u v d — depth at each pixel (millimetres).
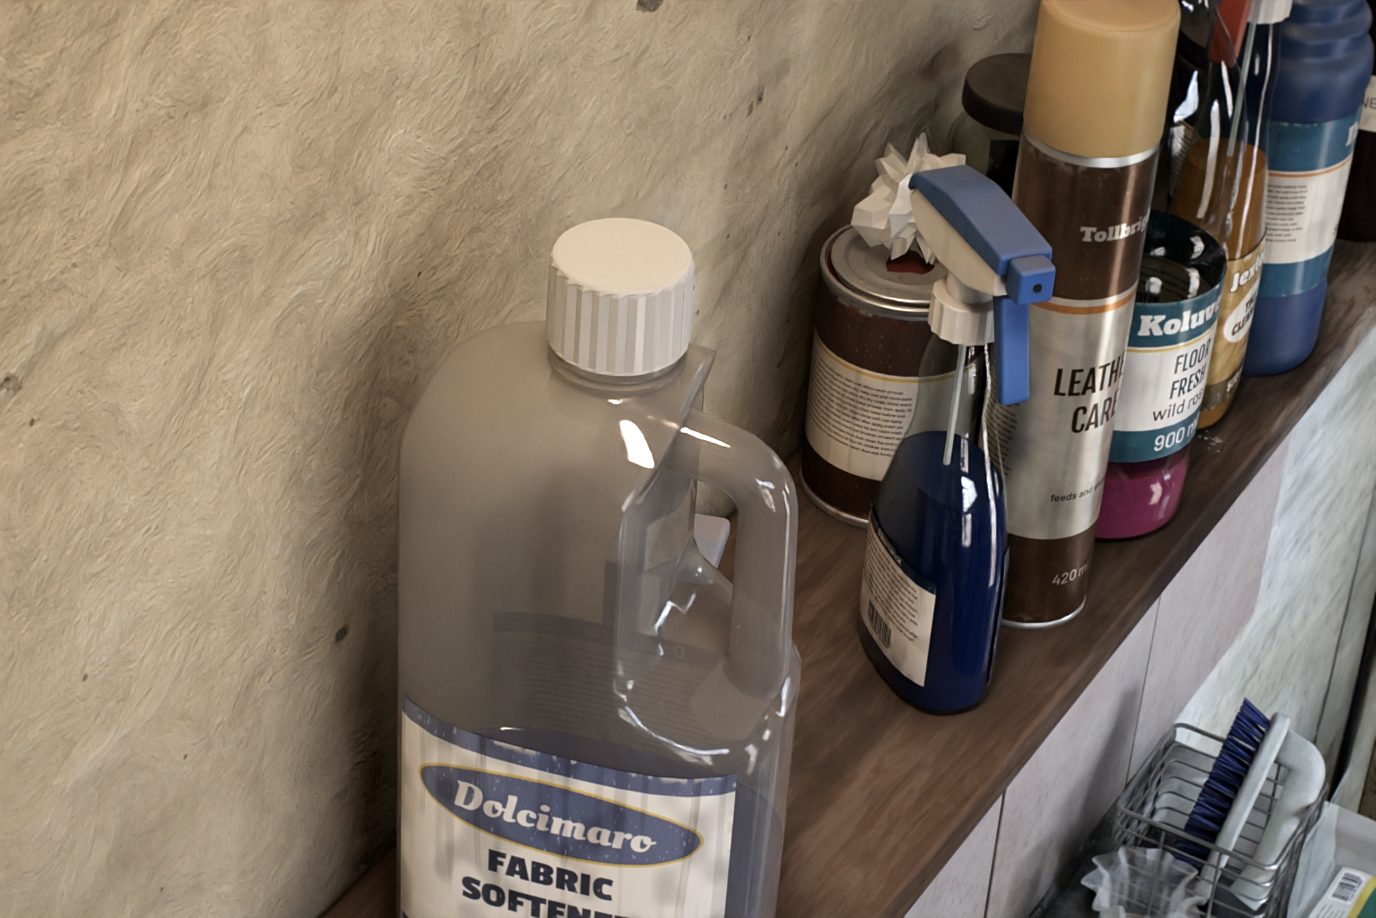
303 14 1103
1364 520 2984
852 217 1537
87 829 1166
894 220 1517
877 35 1556
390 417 1258
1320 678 3061
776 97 1476
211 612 1189
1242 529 2523
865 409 1555
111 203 1042
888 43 1571
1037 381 1455
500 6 1221
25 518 1062
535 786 1230
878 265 1548
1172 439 1565
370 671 1319
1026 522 1499
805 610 1539
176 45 1043
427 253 1239
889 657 1483
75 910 1178
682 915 1253
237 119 1090
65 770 1138
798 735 1464
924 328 1523
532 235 1310
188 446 1135
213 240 1103
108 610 1126
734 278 1506
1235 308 1633
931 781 1443
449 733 1232
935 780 1443
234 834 1265
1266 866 2269
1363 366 2753
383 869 1377
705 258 1469
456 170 1236
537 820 1240
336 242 1176
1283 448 2550
